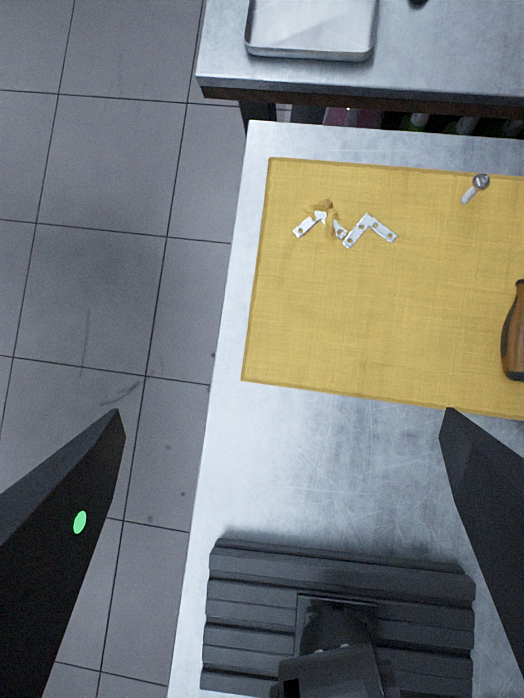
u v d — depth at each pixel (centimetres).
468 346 42.3
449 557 41.2
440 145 44.2
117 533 133.2
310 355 43.8
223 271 136.1
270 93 46.7
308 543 42.6
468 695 36.5
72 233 142.1
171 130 141.4
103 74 145.2
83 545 9.2
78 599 132.9
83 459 9.0
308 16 44.4
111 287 139.3
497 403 41.7
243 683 38.4
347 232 44.4
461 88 42.4
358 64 43.6
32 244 143.4
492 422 41.7
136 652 130.0
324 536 42.5
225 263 136.2
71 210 142.7
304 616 37.7
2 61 149.3
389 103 45.7
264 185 45.7
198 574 43.4
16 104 147.6
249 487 43.6
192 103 141.5
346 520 42.4
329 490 42.8
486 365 42.0
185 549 130.9
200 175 139.2
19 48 149.1
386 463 42.4
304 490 43.0
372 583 37.9
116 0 146.8
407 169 44.2
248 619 38.7
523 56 42.1
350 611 37.1
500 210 43.0
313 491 42.9
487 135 101.8
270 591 38.7
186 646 43.0
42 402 138.8
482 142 43.8
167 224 139.1
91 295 139.8
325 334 43.8
